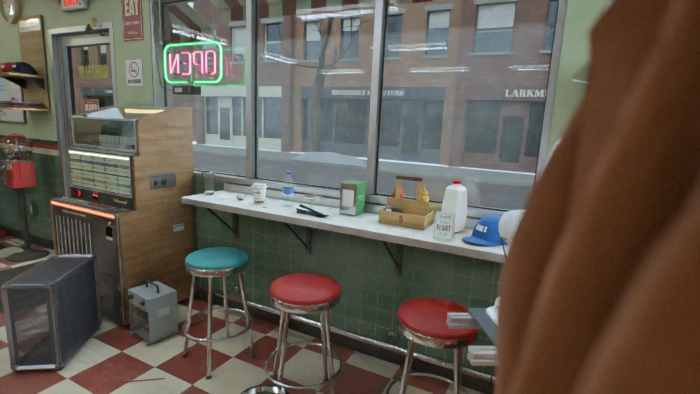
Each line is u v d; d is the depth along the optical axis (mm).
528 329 294
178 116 2768
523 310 297
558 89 1794
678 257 114
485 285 2073
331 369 1882
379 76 2228
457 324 1322
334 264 2490
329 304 1799
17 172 3620
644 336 117
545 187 275
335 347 2539
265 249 2735
